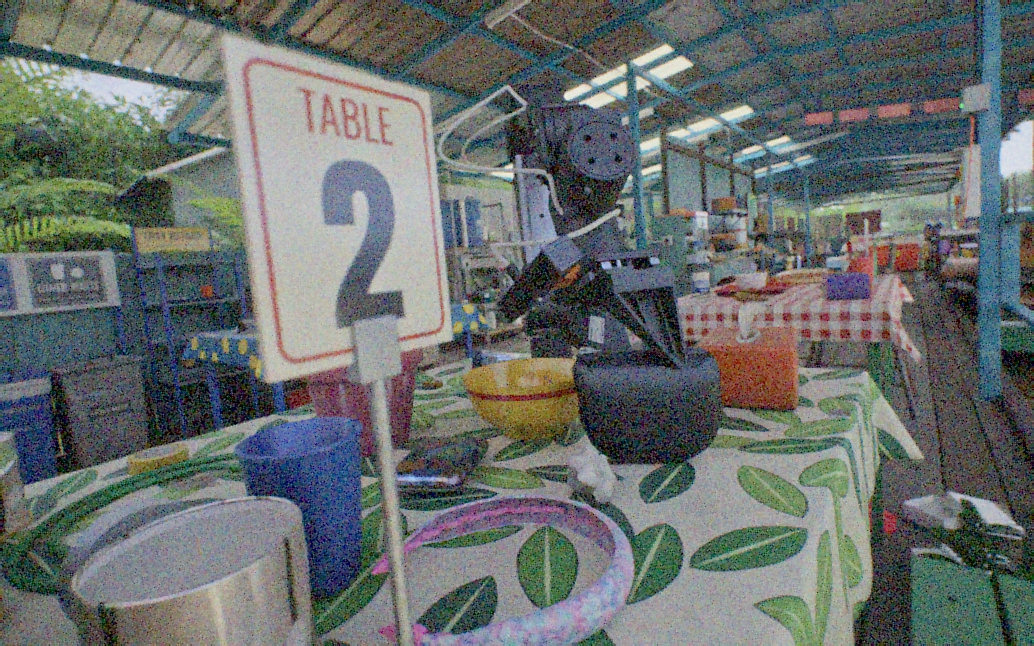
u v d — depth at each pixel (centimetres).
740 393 59.3
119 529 27.9
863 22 468.4
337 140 15.1
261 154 13.3
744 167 835.5
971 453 208.0
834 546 35.4
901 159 1282.0
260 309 13.3
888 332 139.6
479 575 31.7
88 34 325.6
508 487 44.0
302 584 23.3
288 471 28.7
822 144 1090.7
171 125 467.3
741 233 691.3
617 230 48.6
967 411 255.7
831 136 942.8
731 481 41.4
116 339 337.9
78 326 322.5
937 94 688.1
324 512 29.9
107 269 328.1
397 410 55.2
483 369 63.1
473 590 30.2
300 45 375.0
